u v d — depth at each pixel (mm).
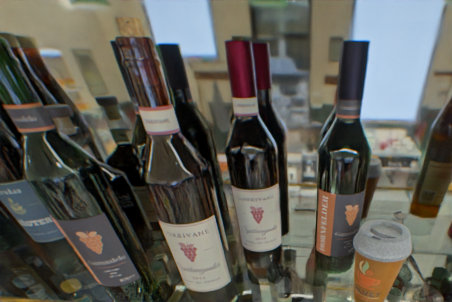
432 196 443
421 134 383
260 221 407
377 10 303
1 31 347
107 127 416
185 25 326
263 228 417
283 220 500
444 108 359
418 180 427
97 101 392
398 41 319
